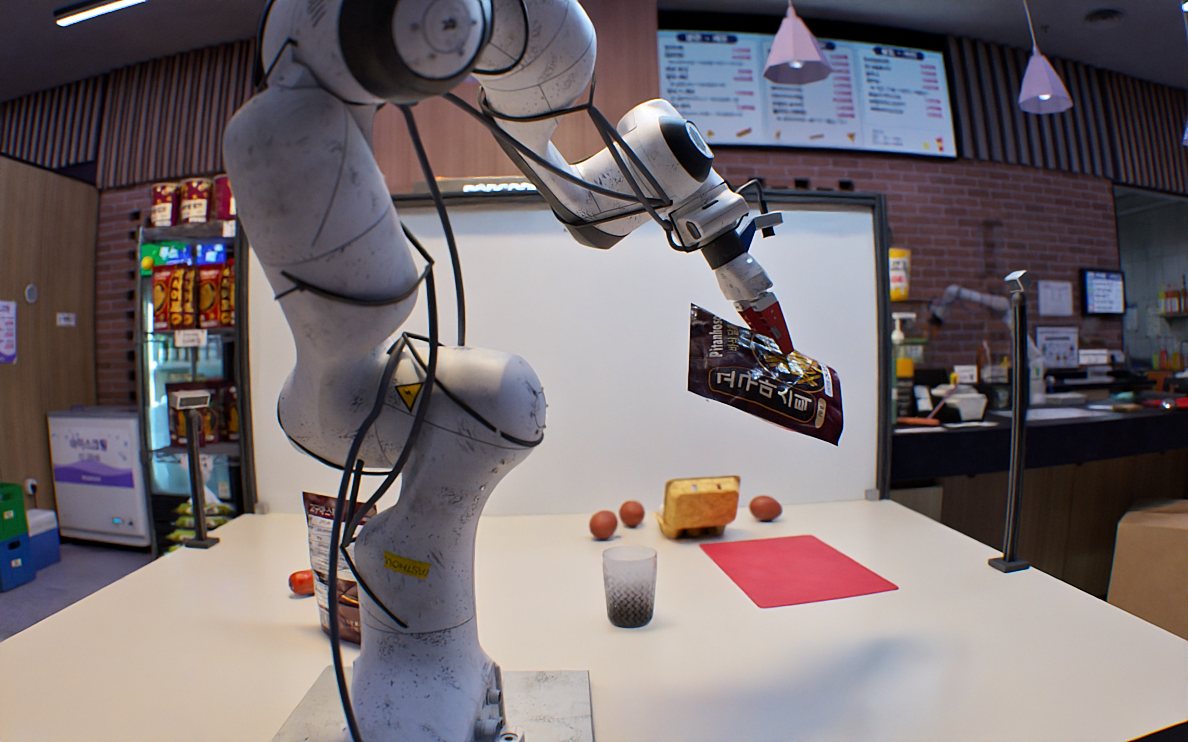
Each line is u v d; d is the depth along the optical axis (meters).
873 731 0.623
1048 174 4.103
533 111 0.587
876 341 1.695
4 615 2.317
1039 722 0.561
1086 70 4.078
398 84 0.399
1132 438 1.947
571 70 0.554
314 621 0.967
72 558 3.309
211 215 2.021
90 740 0.534
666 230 0.839
